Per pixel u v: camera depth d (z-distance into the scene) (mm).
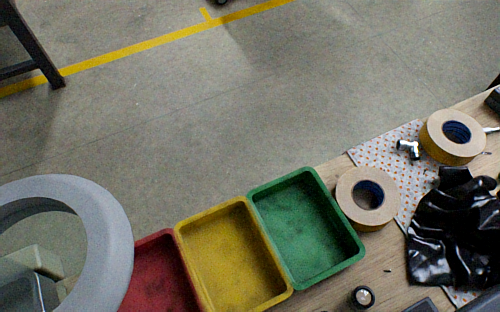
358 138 1936
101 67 2191
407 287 706
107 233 373
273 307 689
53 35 2327
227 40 2300
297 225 765
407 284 708
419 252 726
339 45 2275
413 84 2118
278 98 2070
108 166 1859
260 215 776
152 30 2347
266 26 2361
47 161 1874
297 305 690
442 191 769
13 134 1957
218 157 1882
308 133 1953
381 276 716
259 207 785
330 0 2485
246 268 722
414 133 875
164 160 1875
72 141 1934
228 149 1906
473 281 680
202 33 2332
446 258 725
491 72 2161
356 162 837
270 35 2321
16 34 1764
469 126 837
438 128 829
